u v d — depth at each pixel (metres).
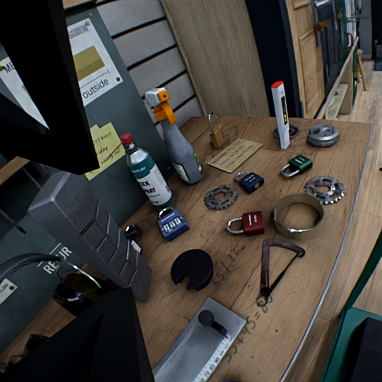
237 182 0.457
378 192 1.184
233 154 0.533
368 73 2.394
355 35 1.484
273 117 0.607
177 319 0.288
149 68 0.650
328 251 0.277
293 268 0.282
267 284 0.280
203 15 0.574
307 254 0.288
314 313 0.231
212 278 0.318
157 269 0.367
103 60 0.370
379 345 0.525
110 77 0.389
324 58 0.763
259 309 0.259
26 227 0.340
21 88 0.287
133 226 0.450
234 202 0.418
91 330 0.053
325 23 0.604
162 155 0.531
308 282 0.259
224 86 0.724
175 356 0.243
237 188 0.444
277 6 0.431
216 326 0.237
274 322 0.240
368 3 2.207
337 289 0.916
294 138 0.497
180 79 0.749
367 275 0.535
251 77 0.635
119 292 0.074
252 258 0.318
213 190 0.461
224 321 0.257
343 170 0.369
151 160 0.417
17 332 0.348
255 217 0.349
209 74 0.726
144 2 0.570
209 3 0.535
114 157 0.439
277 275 0.284
